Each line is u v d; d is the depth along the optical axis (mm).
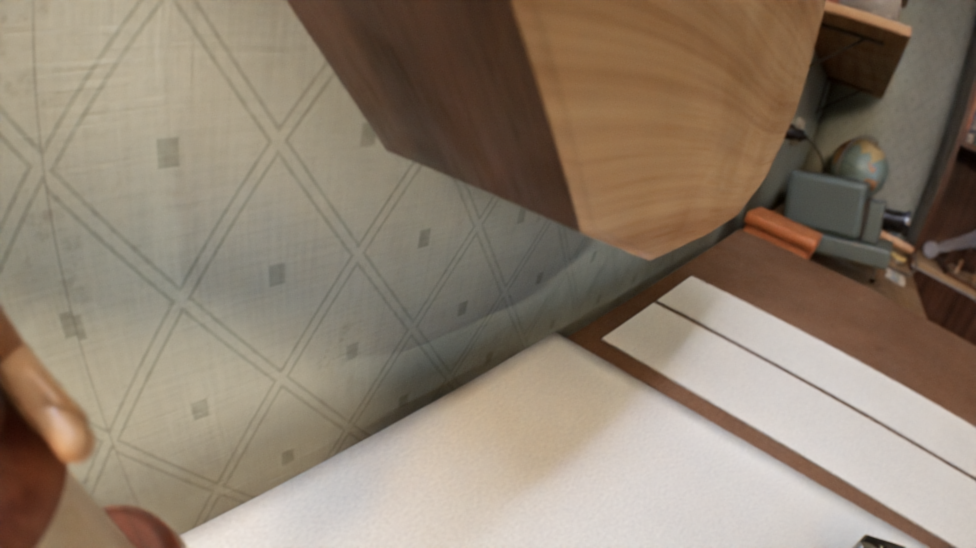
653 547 213
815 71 1104
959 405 366
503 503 228
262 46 158
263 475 254
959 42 1116
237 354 210
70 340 148
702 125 157
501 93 98
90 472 171
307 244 214
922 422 330
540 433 277
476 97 105
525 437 272
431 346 320
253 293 203
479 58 92
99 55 119
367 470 232
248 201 183
